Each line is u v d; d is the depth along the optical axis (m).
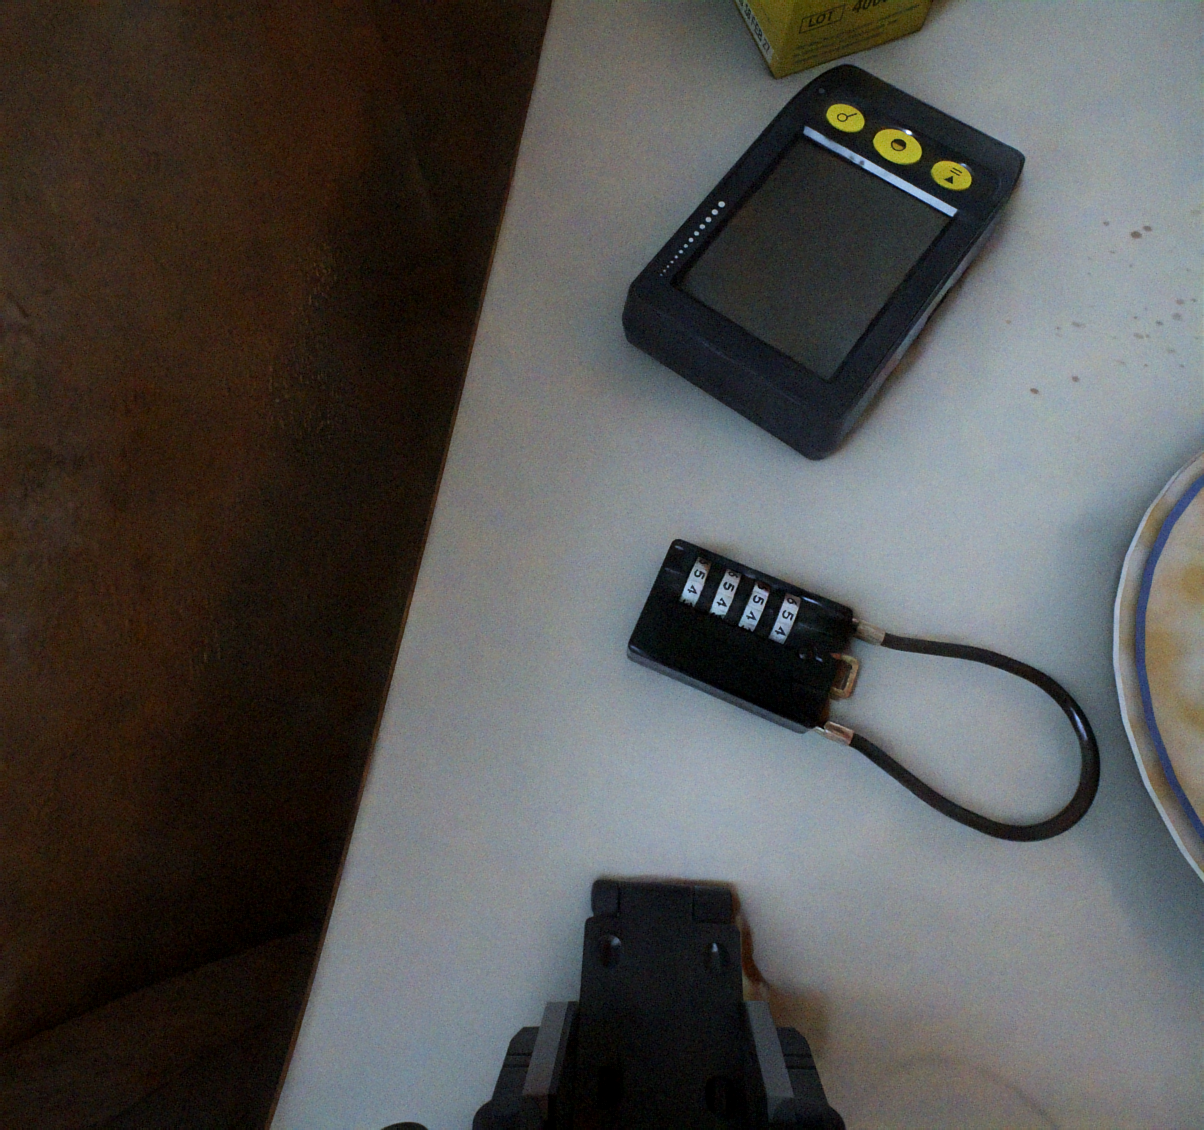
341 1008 0.205
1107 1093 0.204
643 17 0.317
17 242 0.295
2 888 0.339
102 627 0.360
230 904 0.528
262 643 0.511
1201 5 0.315
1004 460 0.258
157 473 0.380
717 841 0.219
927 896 0.216
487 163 0.654
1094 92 0.306
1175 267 0.282
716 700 0.231
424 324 0.738
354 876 0.215
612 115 0.301
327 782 0.665
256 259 0.439
